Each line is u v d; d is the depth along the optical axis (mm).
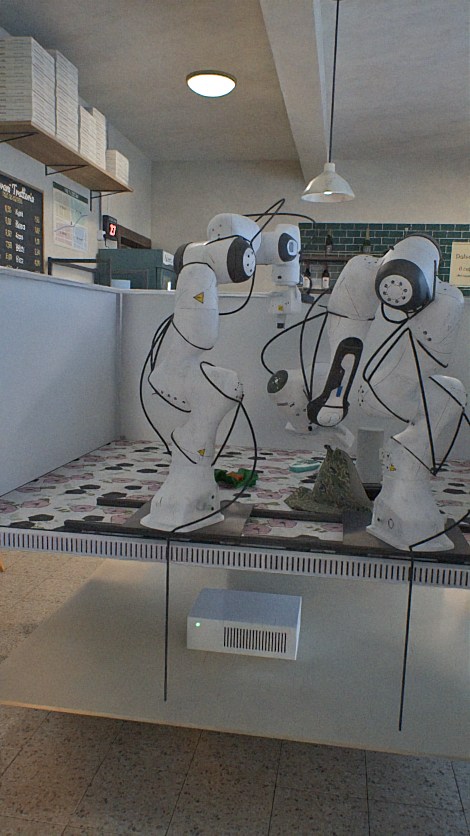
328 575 1509
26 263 4584
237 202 7273
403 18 3836
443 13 3760
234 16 3880
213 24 3992
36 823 1651
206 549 1546
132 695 1820
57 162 4722
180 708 1766
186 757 1921
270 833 1643
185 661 2014
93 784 1796
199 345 1605
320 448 2811
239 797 1765
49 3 3796
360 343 1495
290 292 2028
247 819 1687
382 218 7054
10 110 3874
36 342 2107
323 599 2511
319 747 1987
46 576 3246
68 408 2390
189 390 1610
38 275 2052
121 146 6378
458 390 1546
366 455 2119
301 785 1819
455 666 2038
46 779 1810
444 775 1880
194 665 1992
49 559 3479
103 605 2393
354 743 1641
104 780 1813
